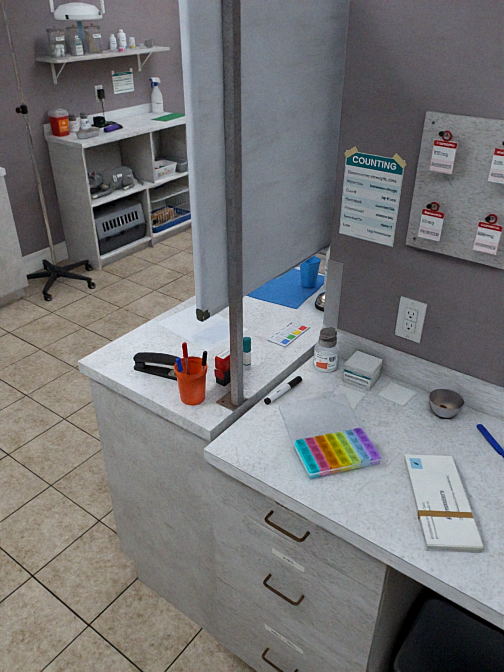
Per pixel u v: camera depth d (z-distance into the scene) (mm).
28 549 2163
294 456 1292
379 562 1140
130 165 4461
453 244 1289
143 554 1933
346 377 1518
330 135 1422
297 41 1190
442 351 1442
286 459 1284
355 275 1502
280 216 1356
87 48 3978
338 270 1526
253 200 1246
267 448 1313
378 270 1453
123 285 4026
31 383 3049
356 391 1495
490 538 1104
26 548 2167
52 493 2399
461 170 1209
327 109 1372
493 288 1293
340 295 1559
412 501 1182
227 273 1255
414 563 1056
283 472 1250
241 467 1262
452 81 1160
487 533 1114
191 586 1815
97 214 4185
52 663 1804
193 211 1112
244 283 1323
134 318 3636
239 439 1339
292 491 1203
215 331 1748
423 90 1201
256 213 1271
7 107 3655
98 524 2264
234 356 1360
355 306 1544
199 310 1231
